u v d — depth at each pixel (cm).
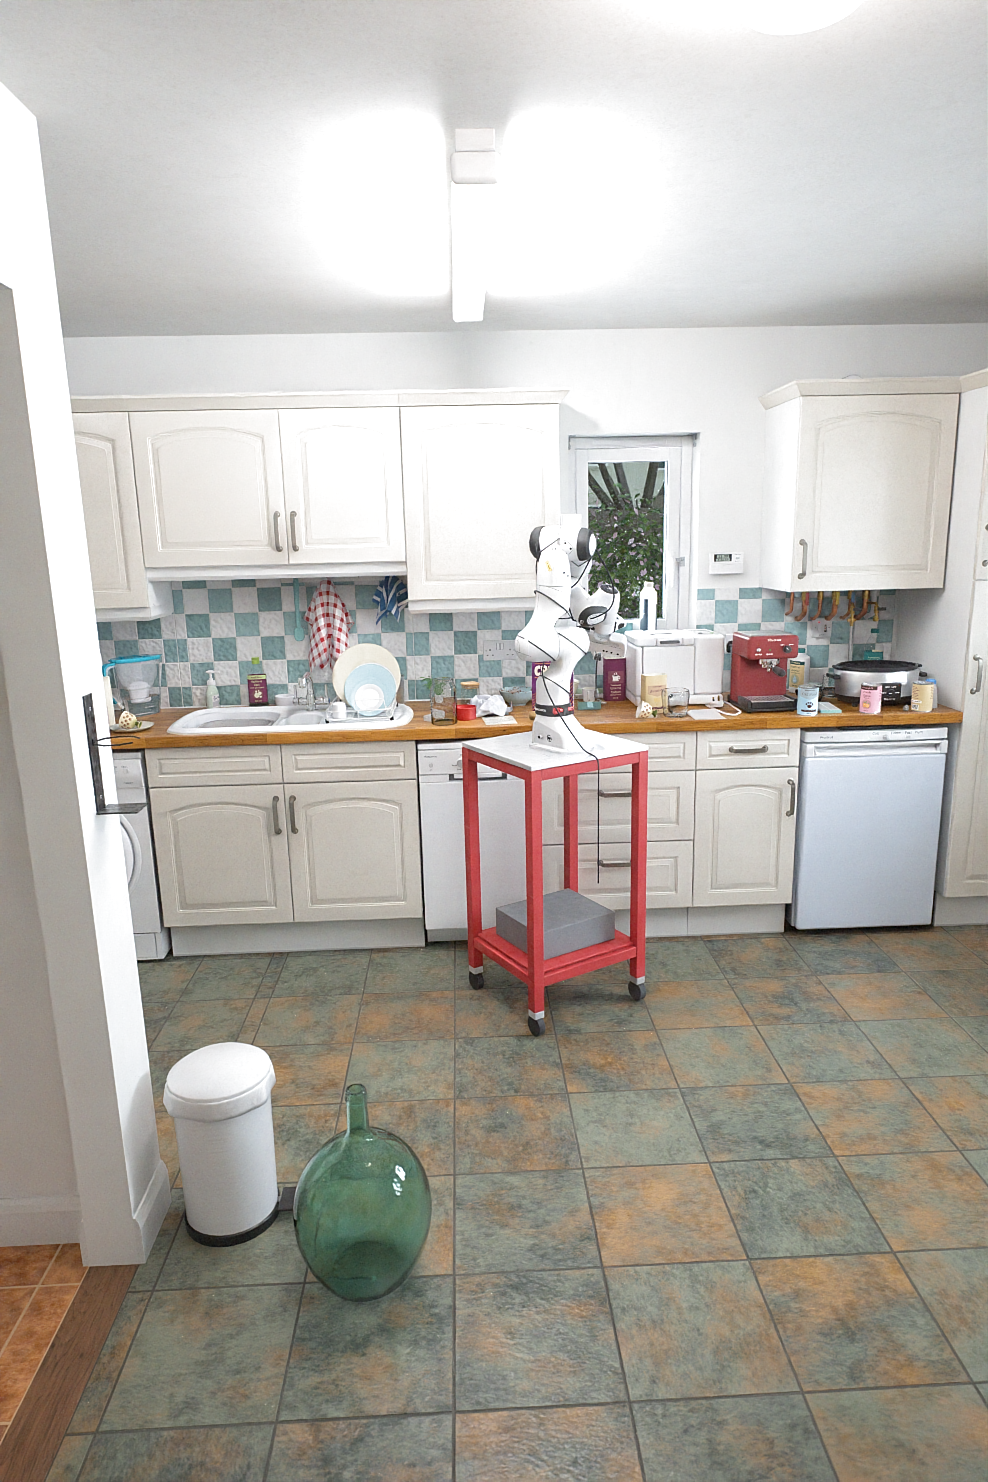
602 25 149.0
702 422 380.9
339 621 382.5
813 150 200.4
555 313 343.0
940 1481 158.6
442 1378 180.2
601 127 186.5
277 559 354.9
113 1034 200.2
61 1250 215.2
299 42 152.0
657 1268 205.8
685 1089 271.5
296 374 370.2
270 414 343.1
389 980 342.7
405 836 352.6
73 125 180.1
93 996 195.6
